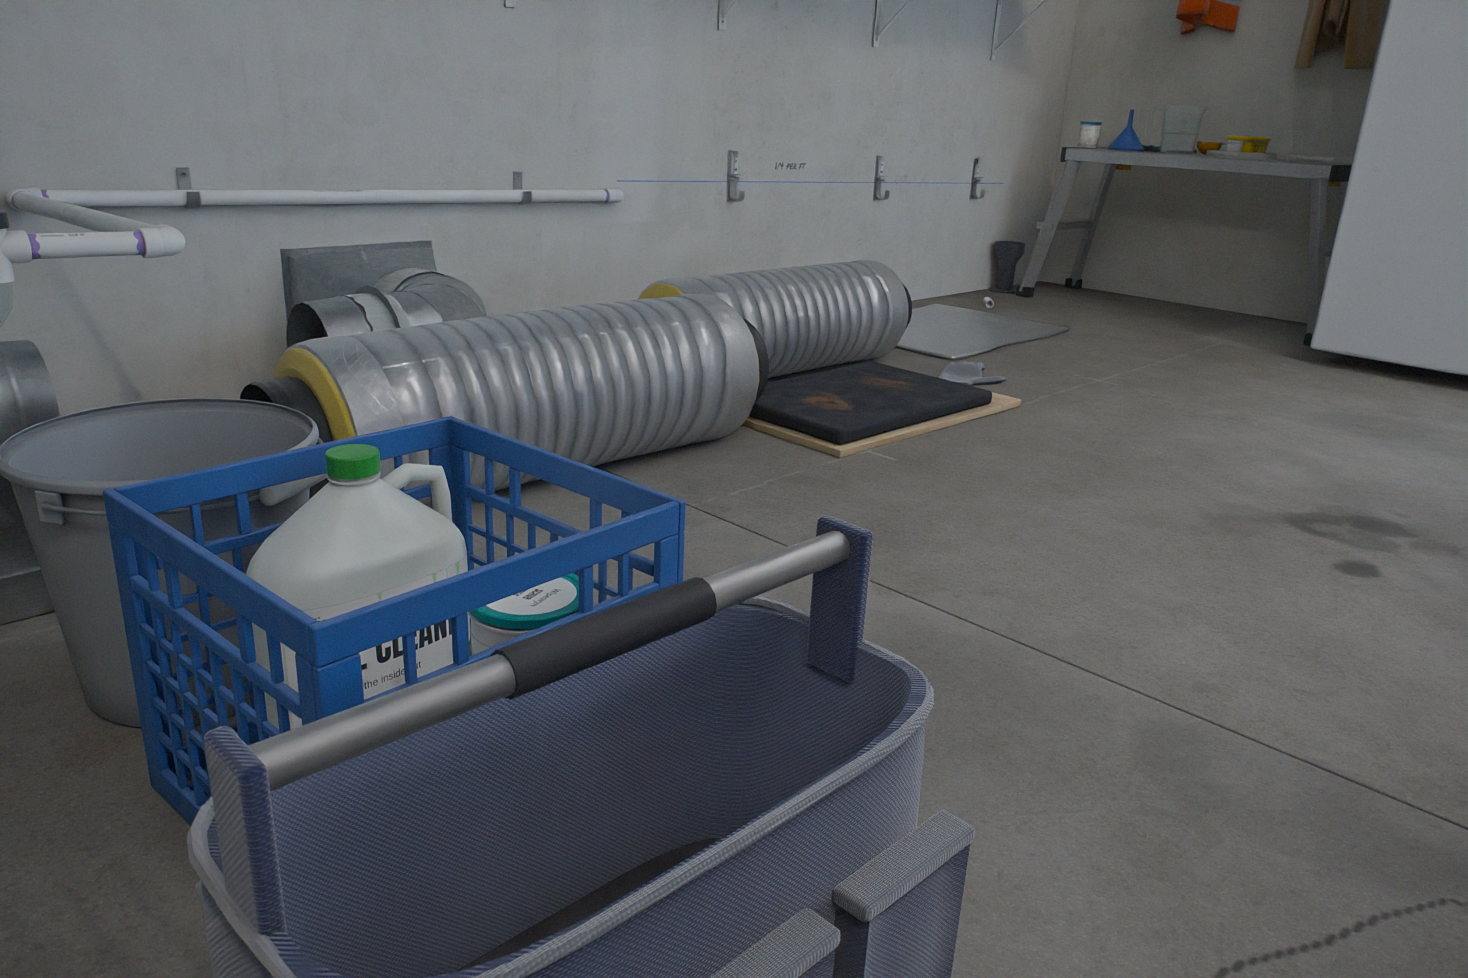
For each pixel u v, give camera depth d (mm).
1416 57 2545
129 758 981
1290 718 1136
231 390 2046
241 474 925
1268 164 3105
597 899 792
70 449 1080
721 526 1581
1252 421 2275
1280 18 3325
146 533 803
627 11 2445
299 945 618
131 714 1018
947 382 2291
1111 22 3696
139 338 1906
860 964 626
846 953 630
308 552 874
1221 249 3593
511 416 1538
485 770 693
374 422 1394
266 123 1959
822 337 2391
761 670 809
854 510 1667
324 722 480
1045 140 3849
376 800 637
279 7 1921
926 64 3256
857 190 3188
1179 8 3386
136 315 1893
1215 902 862
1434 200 2578
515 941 749
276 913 464
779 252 3021
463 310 1840
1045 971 785
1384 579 1501
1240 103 3457
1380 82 2607
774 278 2338
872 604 1354
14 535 1429
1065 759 1045
